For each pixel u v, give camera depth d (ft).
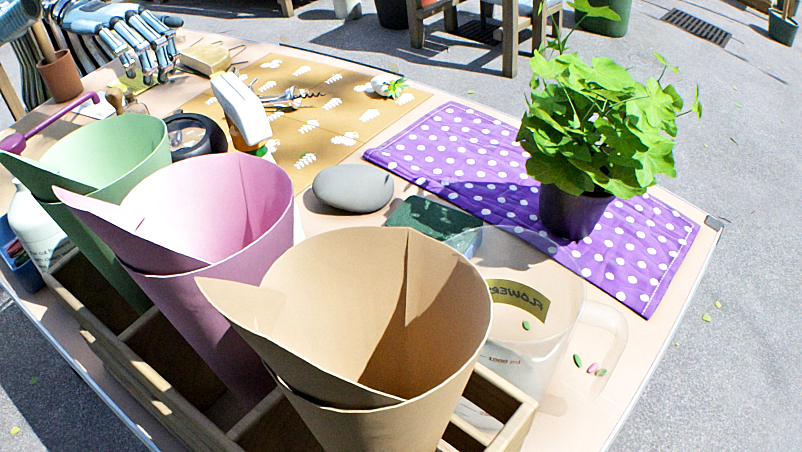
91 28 2.104
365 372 1.238
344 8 8.234
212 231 1.329
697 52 6.918
